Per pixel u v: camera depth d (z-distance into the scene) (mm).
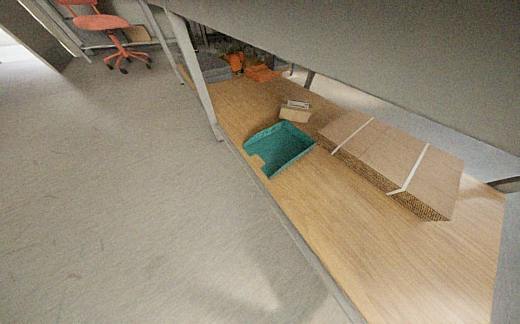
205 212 656
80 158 841
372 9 60
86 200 675
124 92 1402
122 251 548
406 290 356
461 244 429
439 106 57
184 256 544
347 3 66
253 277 510
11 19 1393
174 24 425
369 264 388
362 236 434
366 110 1323
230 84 1144
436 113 58
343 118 747
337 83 1732
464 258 405
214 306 459
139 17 2169
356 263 389
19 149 871
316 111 911
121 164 822
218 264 531
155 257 539
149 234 590
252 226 623
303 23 88
